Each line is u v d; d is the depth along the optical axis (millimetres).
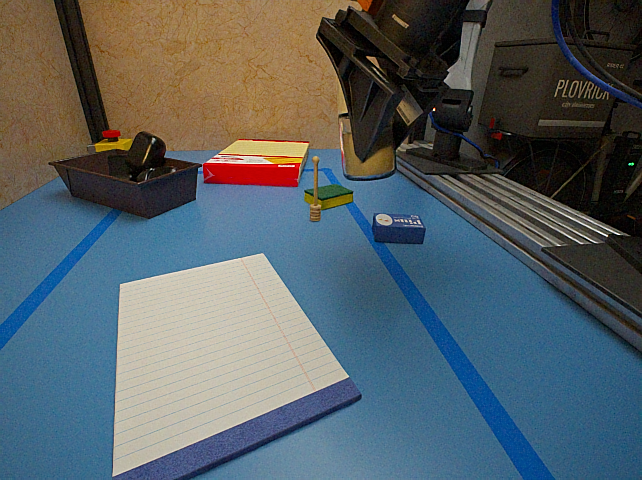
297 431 236
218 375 269
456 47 385
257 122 989
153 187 531
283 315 338
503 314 360
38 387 257
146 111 917
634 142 1697
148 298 354
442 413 252
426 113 338
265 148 854
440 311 361
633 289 330
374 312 356
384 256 464
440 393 268
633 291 327
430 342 319
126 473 200
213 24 851
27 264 413
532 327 342
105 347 298
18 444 217
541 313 363
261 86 944
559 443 232
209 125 967
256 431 228
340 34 274
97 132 891
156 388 256
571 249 404
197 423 232
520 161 1634
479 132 1924
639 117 2094
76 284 380
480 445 230
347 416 248
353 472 212
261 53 904
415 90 330
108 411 243
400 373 285
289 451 223
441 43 372
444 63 303
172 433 224
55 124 731
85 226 515
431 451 226
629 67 1911
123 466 204
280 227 536
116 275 400
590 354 310
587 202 1910
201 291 369
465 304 374
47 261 421
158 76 883
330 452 223
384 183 764
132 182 501
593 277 348
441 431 239
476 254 479
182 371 271
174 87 903
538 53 1306
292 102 981
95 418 237
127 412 236
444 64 303
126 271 408
